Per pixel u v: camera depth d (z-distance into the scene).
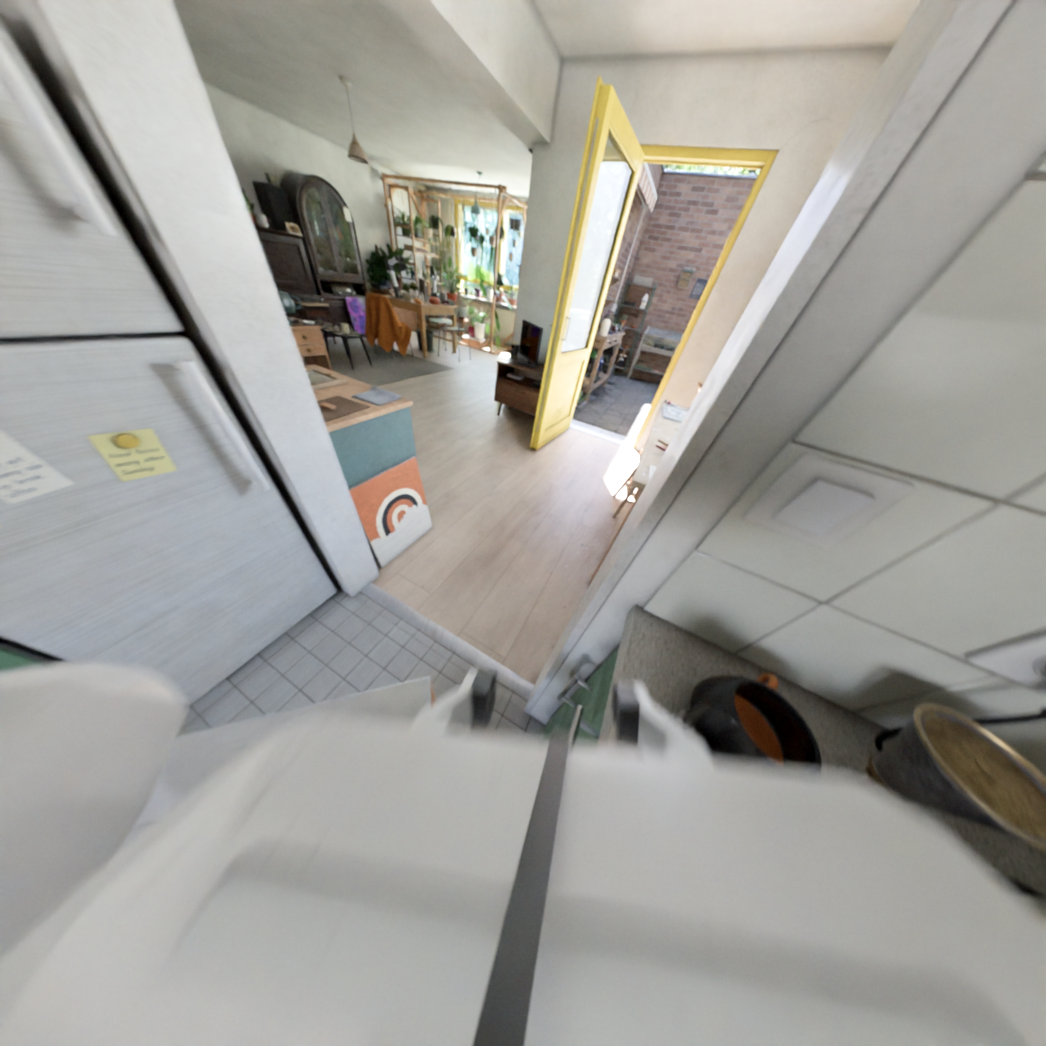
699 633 0.413
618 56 1.778
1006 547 0.215
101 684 0.141
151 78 0.419
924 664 0.291
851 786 0.076
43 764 0.117
